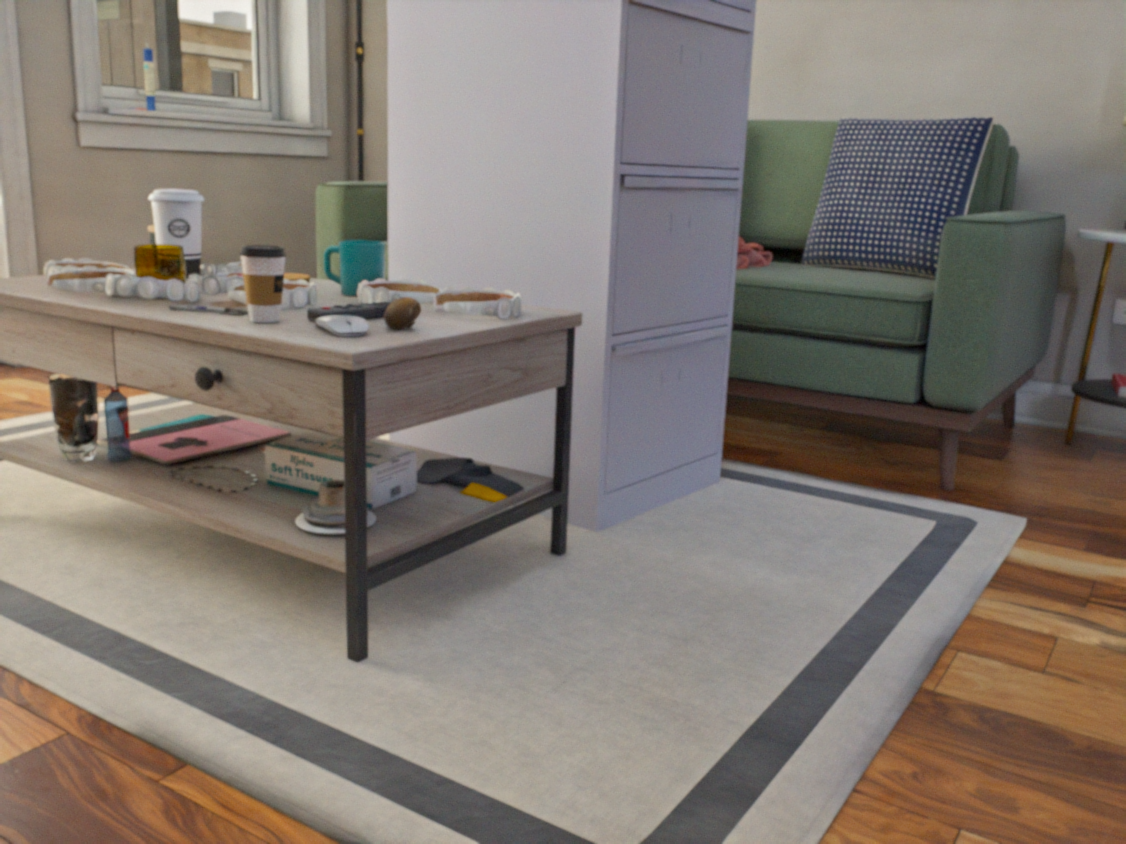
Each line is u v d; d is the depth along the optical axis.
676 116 1.918
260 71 4.062
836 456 2.572
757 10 3.246
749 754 1.225
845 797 1.148
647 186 1.868
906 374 2.281
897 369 2.289
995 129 2.686
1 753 1.174
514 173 1.938
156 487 1.681
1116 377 2.628
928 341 2.269
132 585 1.636
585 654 1.462
